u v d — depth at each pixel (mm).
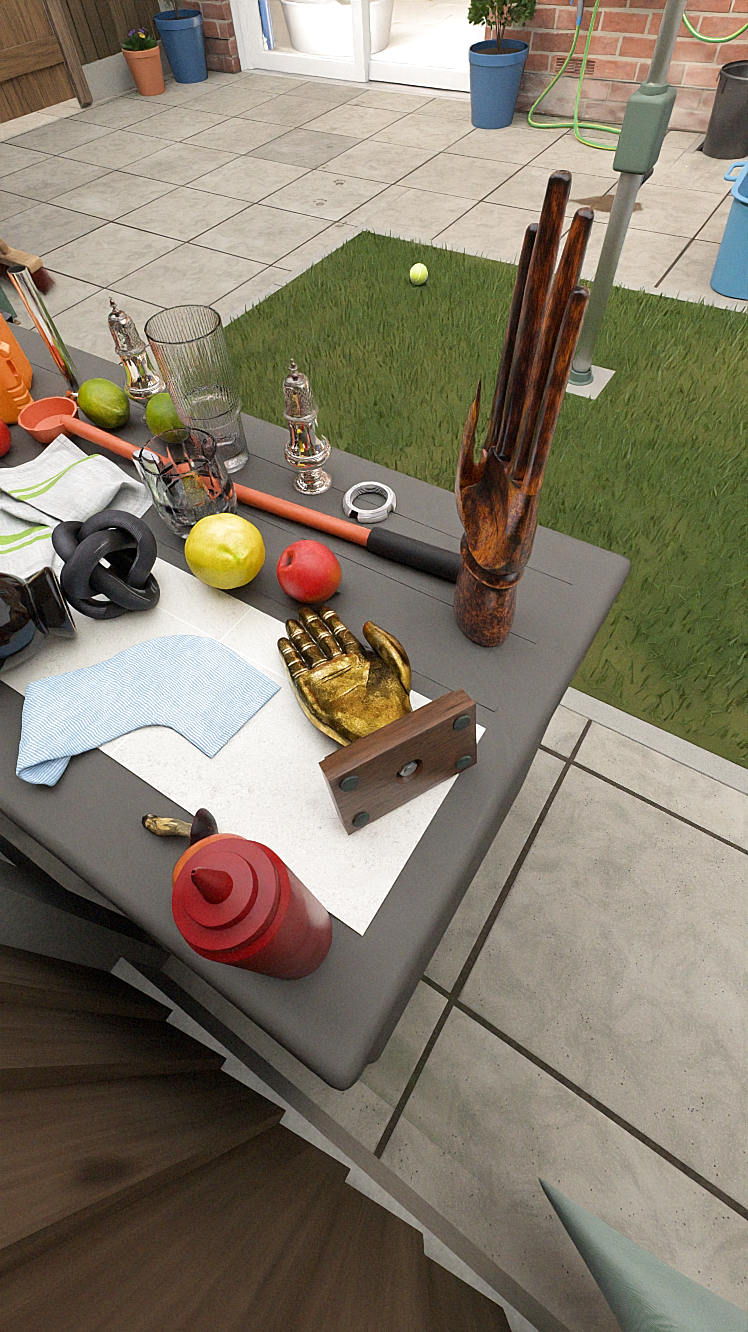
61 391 815
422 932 408
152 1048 567
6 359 710
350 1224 535
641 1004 871
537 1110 807
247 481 690
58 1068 383
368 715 449
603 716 1138
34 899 595
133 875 438
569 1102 811
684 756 1085
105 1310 237
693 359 1815
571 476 1539
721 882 960
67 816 466
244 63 3925
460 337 1943
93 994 580
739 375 1751
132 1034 579
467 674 525
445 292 2134
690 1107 803
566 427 1657
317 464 634
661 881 965
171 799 468
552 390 327
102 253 2447
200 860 264
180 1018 756
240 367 1905
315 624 537
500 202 2565
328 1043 374
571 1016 866
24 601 505
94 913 773
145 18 3729
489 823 453
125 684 527
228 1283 303
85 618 578
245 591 593
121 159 3074
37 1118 328
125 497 677
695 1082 818
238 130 3265
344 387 1821
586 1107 807
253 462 710
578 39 2896
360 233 2450
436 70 3439
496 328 1977
